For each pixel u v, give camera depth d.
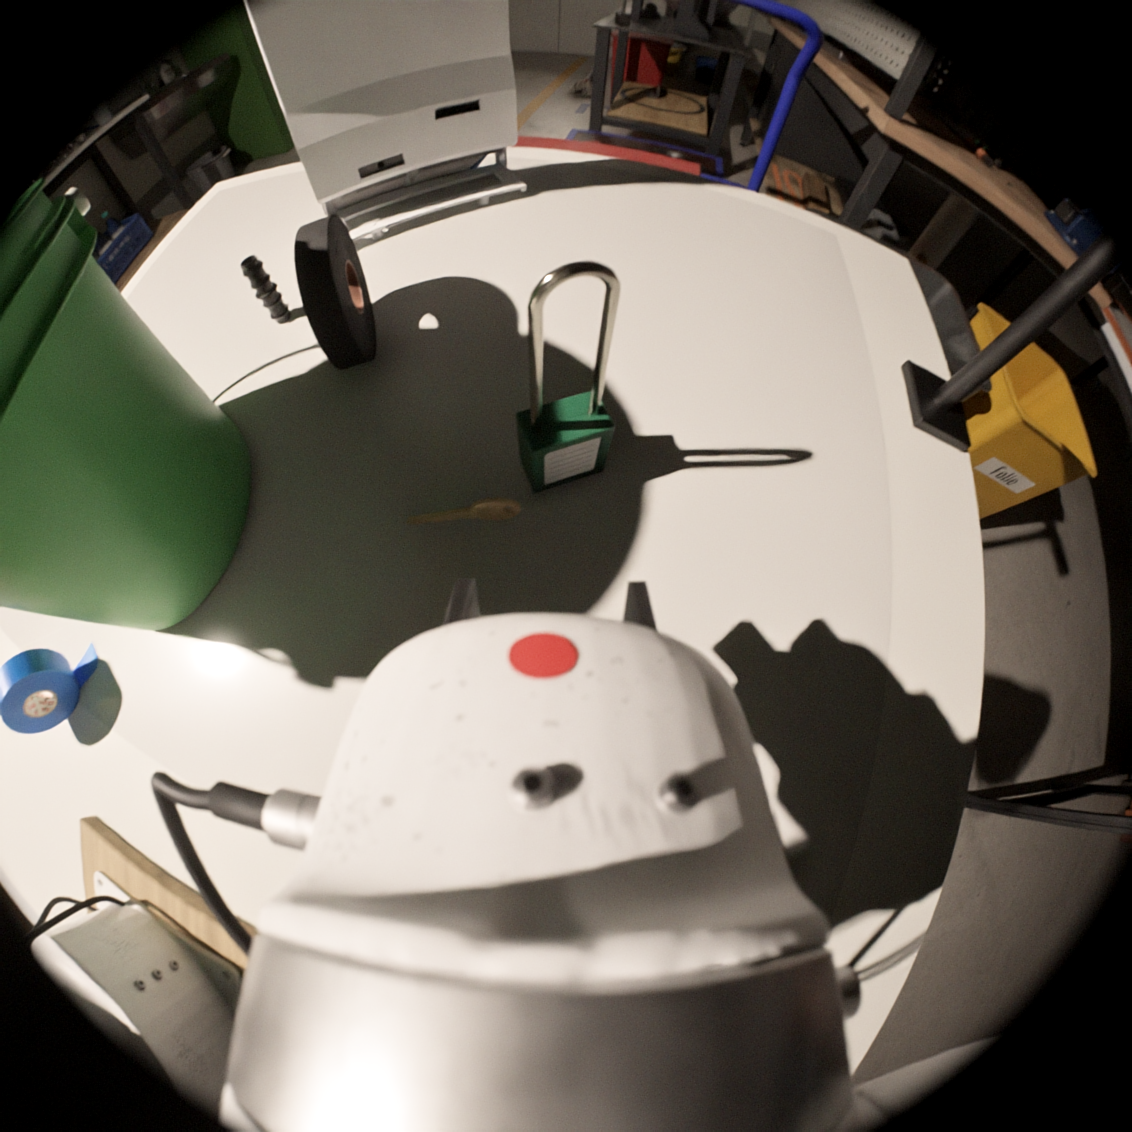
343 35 0.118
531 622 0.071
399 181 0.270
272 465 0.227
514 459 0.229
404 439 0.231
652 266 0.270
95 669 0.192
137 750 0.183
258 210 0.301
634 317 0.256
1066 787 0.787
